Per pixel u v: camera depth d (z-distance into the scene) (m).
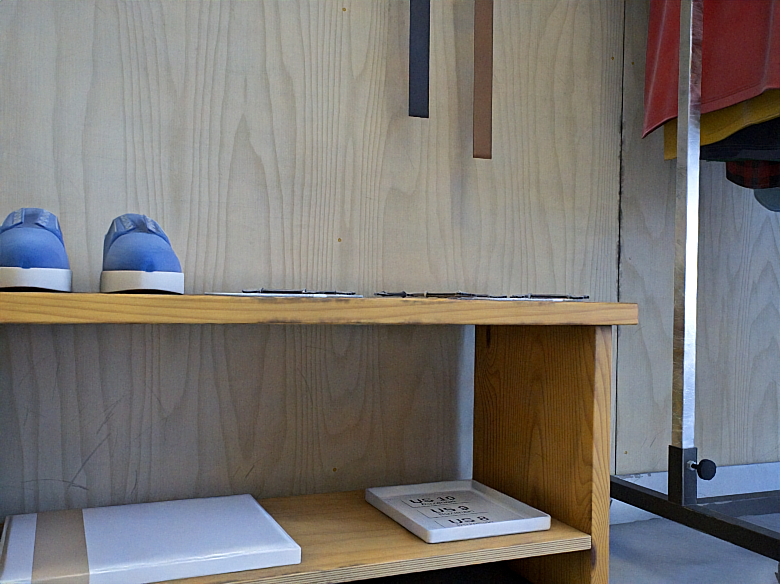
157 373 1.237
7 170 1.151
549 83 1.527
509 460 1.310
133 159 1.220
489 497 1.287
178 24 1.246
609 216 1.587
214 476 1.274
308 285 1.335
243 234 1.289
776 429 1.776
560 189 1.539
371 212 1.380
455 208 1.447
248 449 1.295
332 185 1.351
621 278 1.600
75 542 0.976
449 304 0.994
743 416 1.736
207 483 1.269
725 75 1.306
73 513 1.102
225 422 1.280
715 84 1.324
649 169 1.627
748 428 1.742
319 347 1.343
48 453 1.176
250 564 0.945
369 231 1.379
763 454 1.760
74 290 1.188
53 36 1.175
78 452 1.192
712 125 1.401
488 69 1.401
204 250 1.264
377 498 1.217
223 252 1.277
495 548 1.046
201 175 1.262
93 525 1.048
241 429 1.291
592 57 1.567
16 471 1.159
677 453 1.241
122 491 1.218
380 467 1.390
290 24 1.319
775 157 1.351
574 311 1.070
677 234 1.253
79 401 1.192
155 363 1.235
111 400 1.210
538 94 1.517
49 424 1.176
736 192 1.723
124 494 1.219
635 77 1.610
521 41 1.501
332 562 0.976
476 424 1.415
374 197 1.382
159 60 1.235
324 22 1.343
